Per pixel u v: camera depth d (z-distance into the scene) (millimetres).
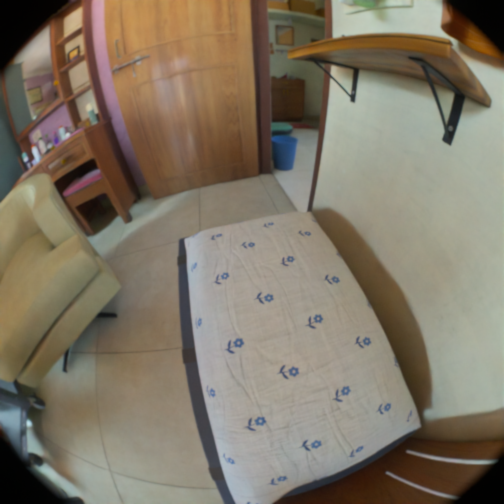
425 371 226
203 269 337
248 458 146
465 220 148
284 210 1136
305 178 1400
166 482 258
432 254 221
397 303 320
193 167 1208
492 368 80
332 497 112
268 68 796
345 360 216
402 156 231
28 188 362
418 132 179
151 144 972
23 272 292
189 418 463
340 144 389
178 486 256
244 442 159
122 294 787
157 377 553
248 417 181
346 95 292
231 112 978
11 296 229
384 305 364
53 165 585
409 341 283
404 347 297
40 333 304
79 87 491
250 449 153
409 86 146
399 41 53
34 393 275
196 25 447
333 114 366
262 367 220
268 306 274
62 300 380
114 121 841
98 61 429
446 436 106
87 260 438
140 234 1063
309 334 244
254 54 710
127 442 347
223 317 270
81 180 803
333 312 263
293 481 125
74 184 791
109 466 230
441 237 198
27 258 331
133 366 570
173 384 542
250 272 318
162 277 851
